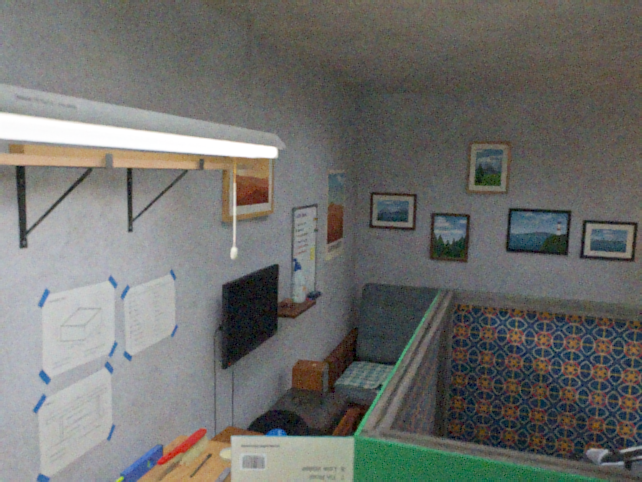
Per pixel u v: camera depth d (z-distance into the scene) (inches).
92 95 61.26
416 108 168.81
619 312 68.96
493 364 75.51
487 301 73.67
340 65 127.62
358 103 171.16
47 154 44.43
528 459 31.26
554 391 73.47
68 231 59.11
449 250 170.18
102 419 66.18
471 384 76.72
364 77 142.99
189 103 80.01
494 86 152.28
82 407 62.82
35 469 56.94
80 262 61.10
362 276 179.62
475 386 76.58
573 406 72.95
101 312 64.75
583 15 83.63
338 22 90.80
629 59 113.79
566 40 99.12
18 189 52.50
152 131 39.84
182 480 71.05
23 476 55.52
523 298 71.90
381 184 174.52
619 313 68.97
